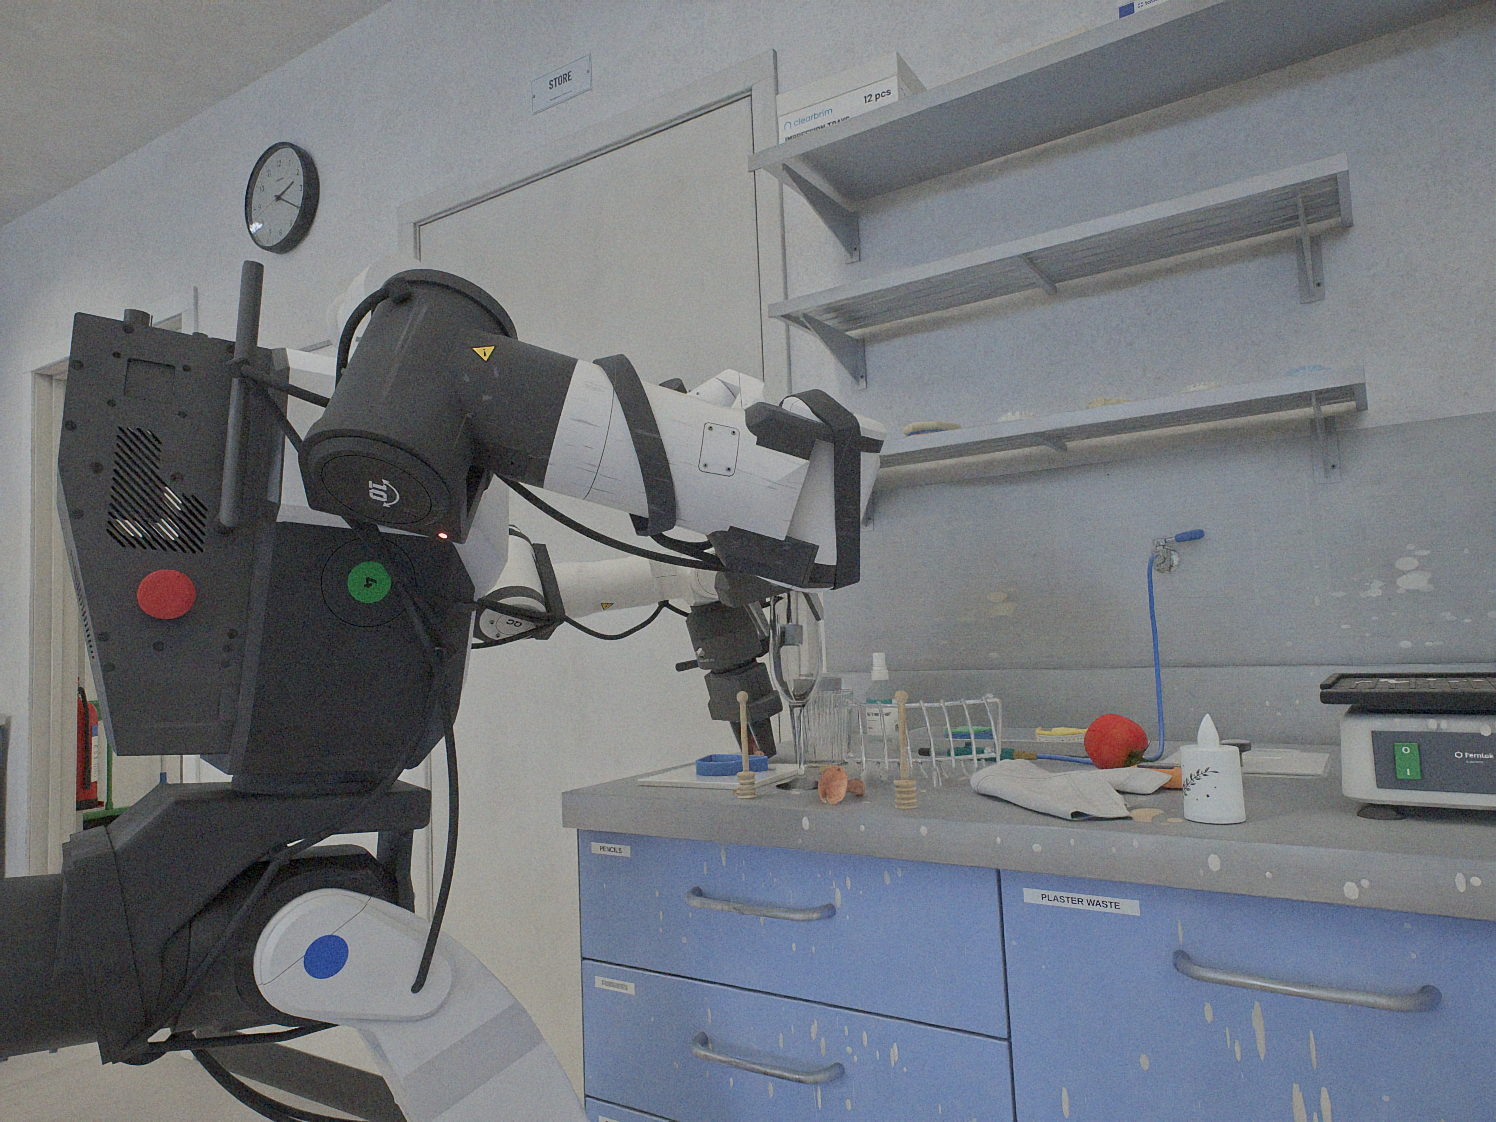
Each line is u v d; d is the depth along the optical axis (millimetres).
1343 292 1283
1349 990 696
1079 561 1446
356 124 2446
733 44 1829
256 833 703
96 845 679
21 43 2511
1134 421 1328
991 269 1397
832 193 1632
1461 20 1230
